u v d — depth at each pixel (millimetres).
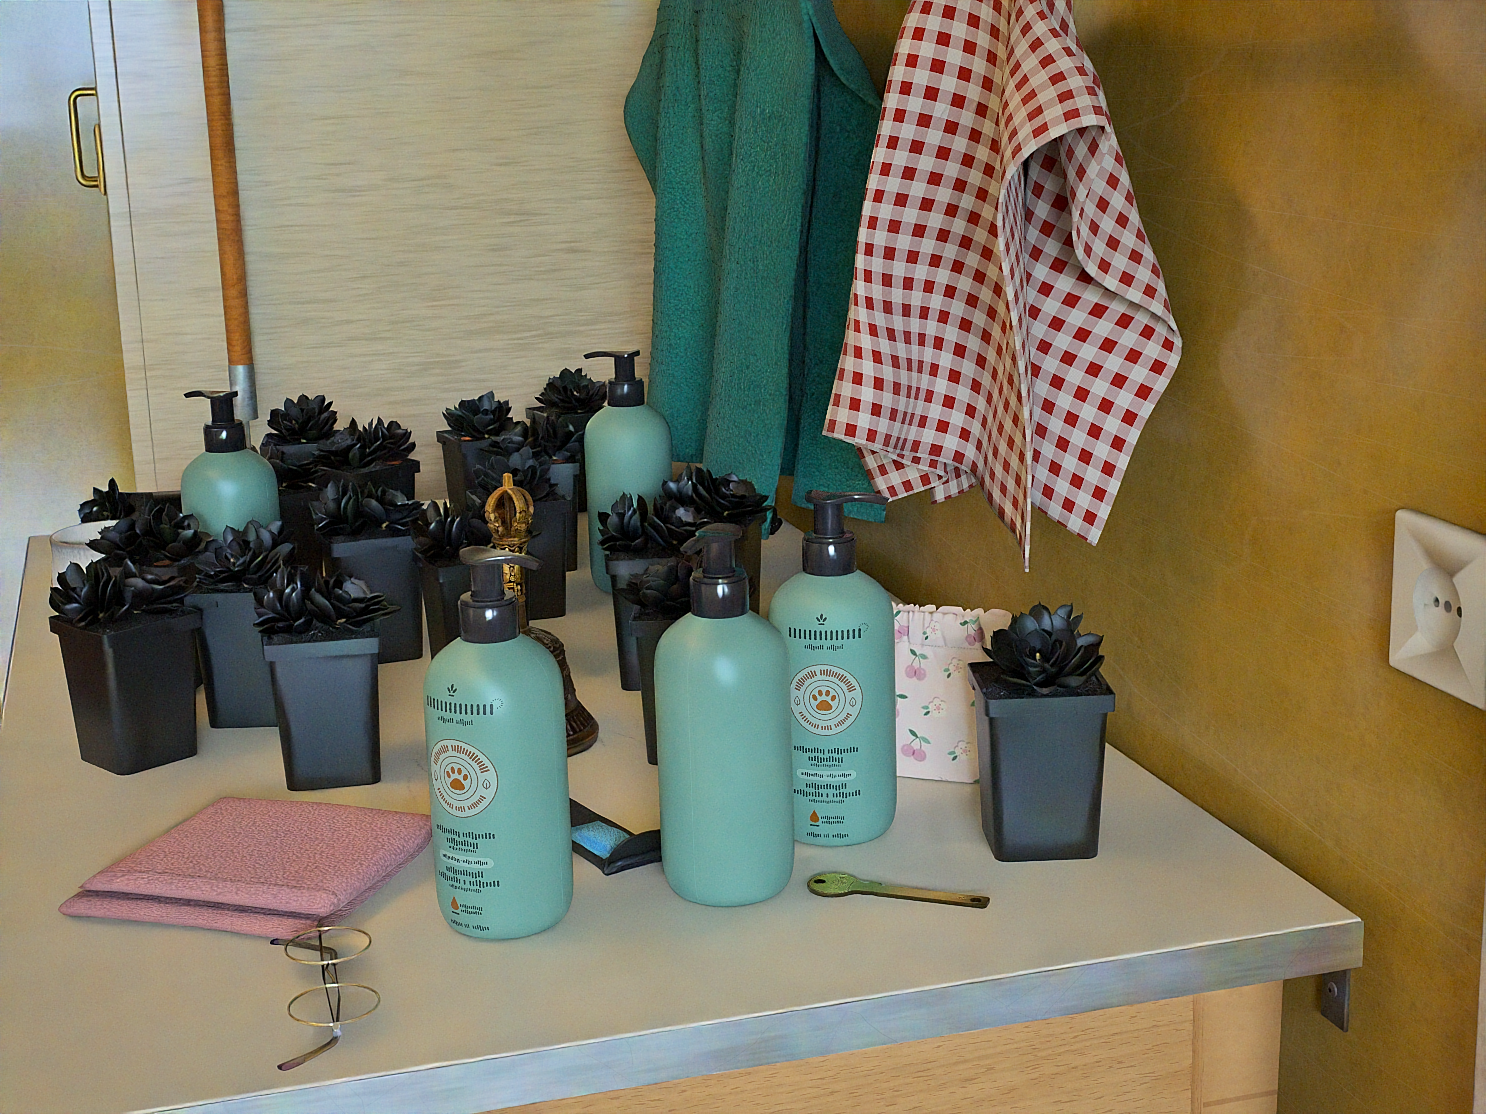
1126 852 1169
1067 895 1114
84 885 1125
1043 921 1082
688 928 1087
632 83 2164
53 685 1537
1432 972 1055
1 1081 947
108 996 1029
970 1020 1022
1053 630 1165
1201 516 1242
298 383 2136
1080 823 1154
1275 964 1064
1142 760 1349
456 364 2177
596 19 2139
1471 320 974
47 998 1029
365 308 2138
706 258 1845
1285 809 1180
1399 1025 1088
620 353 1713
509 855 1061
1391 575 1057
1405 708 1056
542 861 1070
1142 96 1263
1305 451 1124
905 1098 1069
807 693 1162
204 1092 932
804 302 1714
